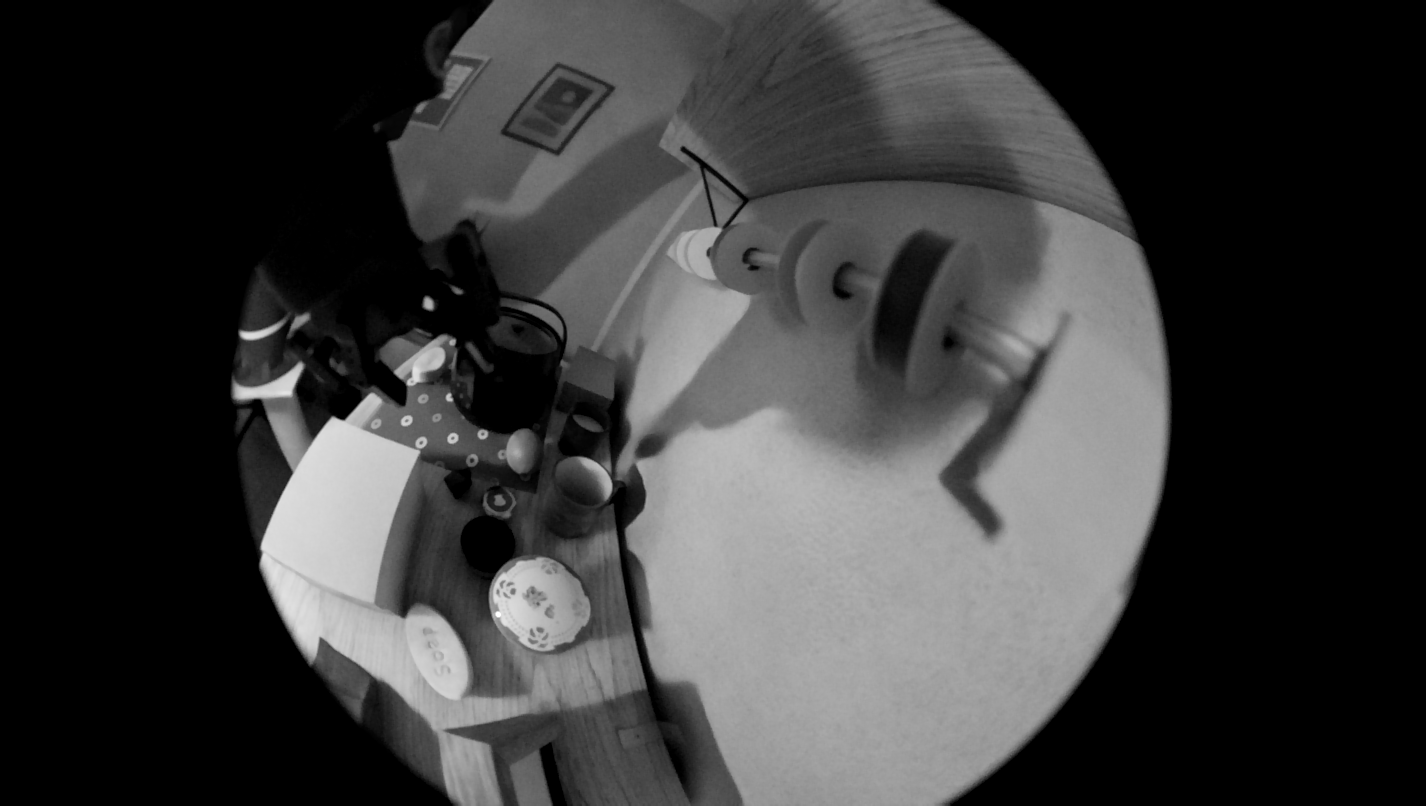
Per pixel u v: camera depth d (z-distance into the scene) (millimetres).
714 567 200
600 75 436
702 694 138
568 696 118
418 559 122
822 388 182
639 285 1040
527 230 833
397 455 125
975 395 89
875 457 132
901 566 94
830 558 130
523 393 292
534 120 493
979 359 90
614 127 656
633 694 152
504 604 126
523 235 839
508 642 131
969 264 50
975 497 76
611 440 548
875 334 83
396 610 64
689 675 159
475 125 370
